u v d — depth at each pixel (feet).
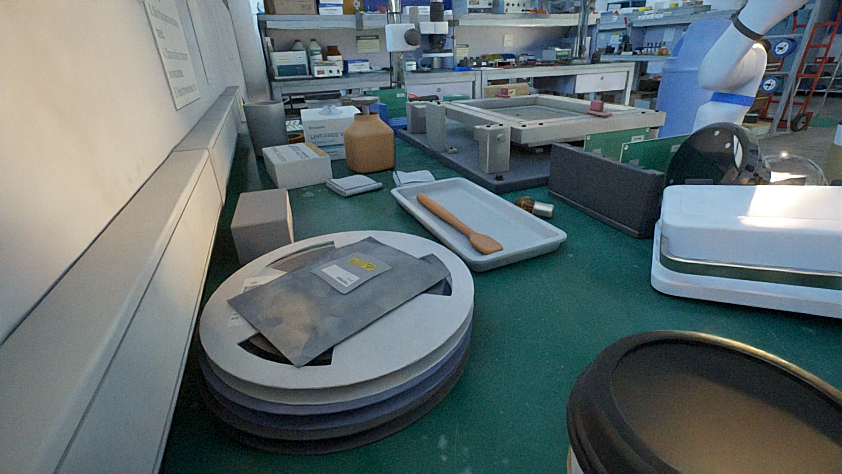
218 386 0.691
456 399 0.750
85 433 0.368
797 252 0.915
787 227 0.914
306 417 0.670
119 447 0.419
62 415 0.346
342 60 9.386
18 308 0.476
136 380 0.481
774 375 0.336
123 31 1.054
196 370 0.838
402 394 0.708
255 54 7.411
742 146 1.176
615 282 1.097
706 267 0.919
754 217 0.978
